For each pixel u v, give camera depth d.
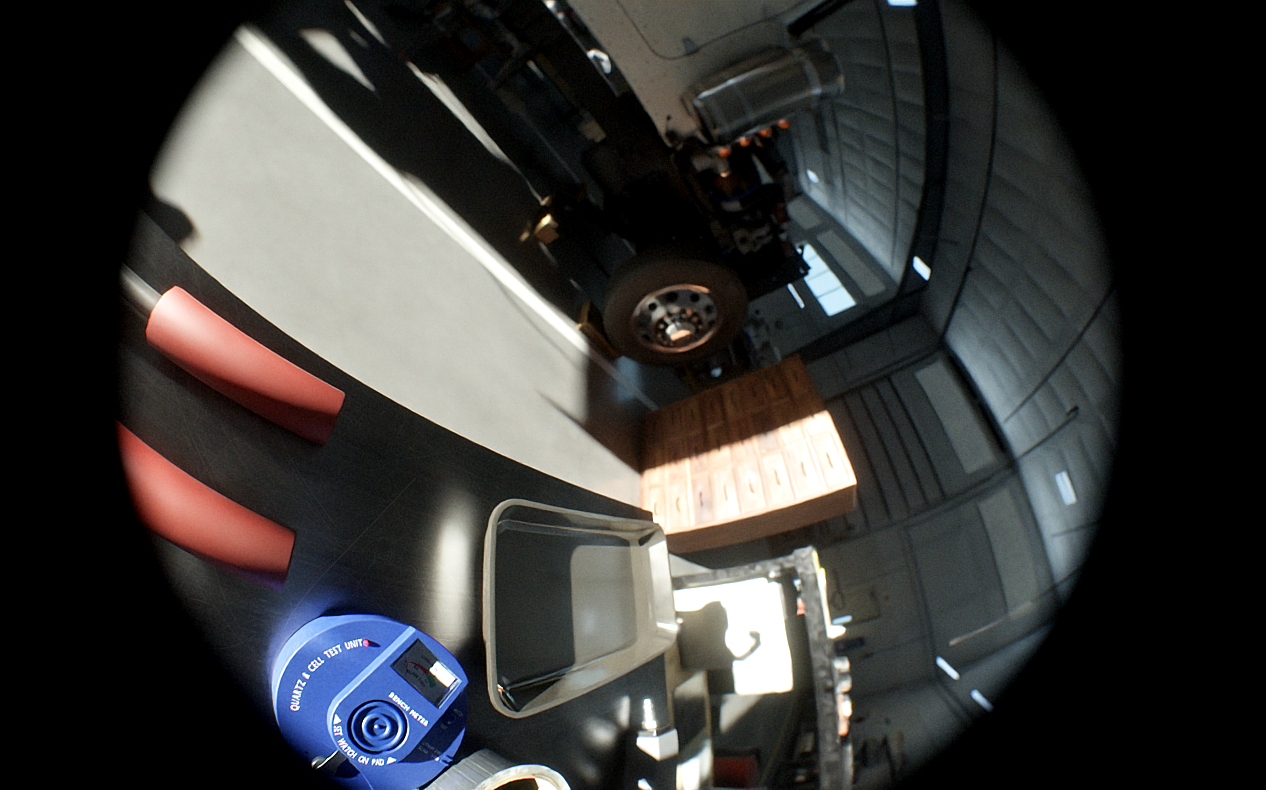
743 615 1.266
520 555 0.201
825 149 8.923
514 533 0.207
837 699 0.699
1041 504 2.916
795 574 6.397
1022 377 3.633
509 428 1.328
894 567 5.031
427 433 0.191
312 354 0.136
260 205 0.575
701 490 1.777
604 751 0.154
